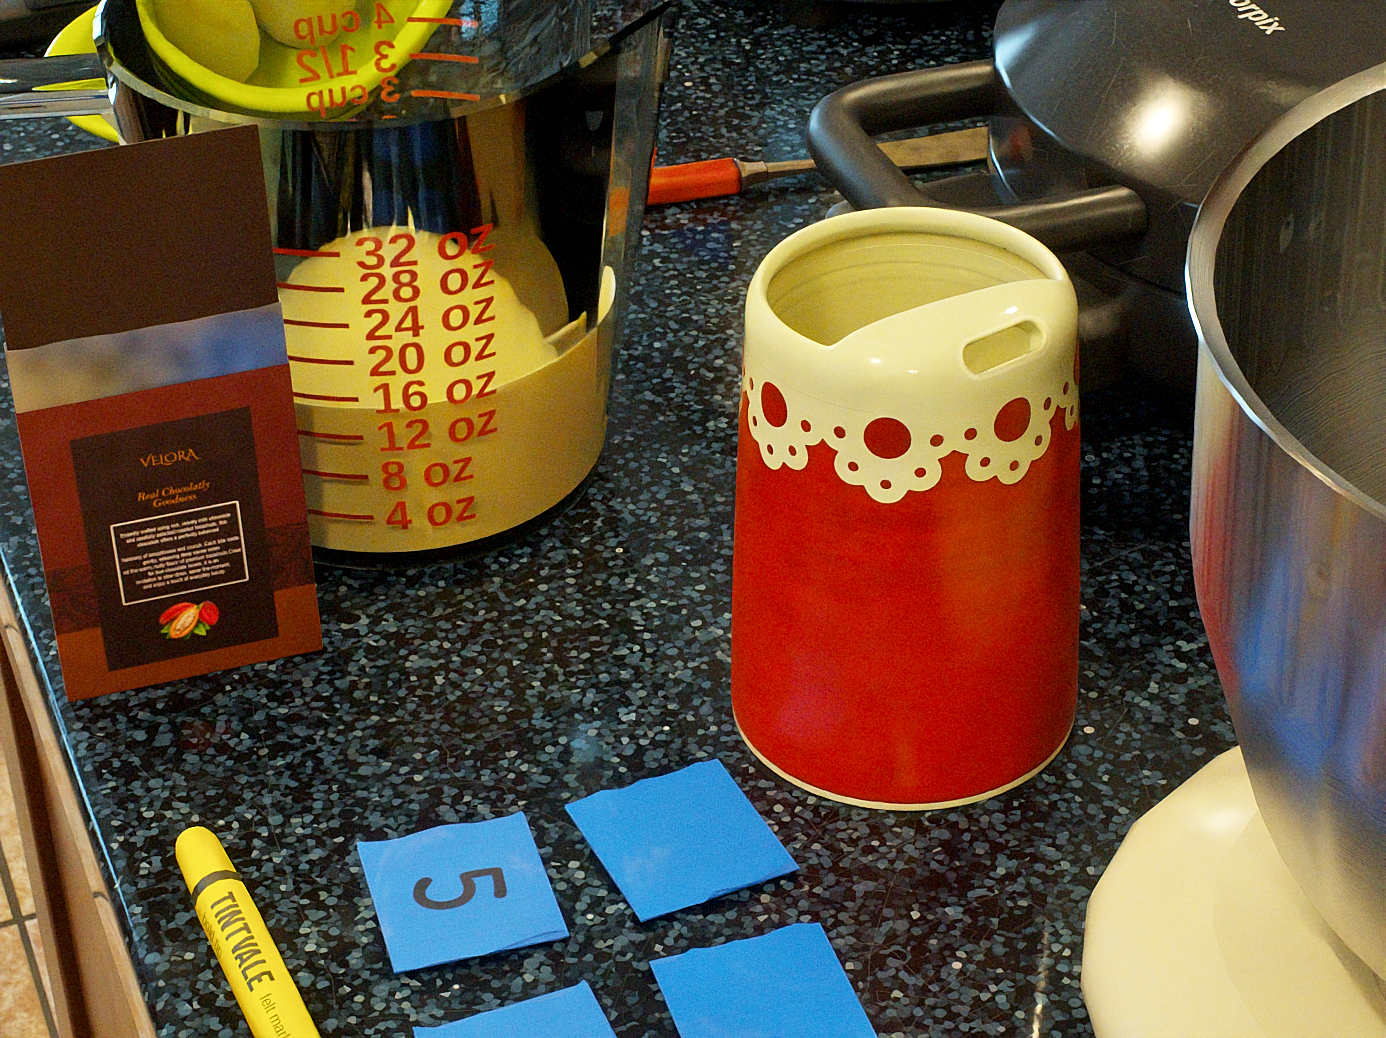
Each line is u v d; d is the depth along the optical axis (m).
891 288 0.718
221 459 0.728
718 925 0.680
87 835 0.719
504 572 0.794
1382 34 0.791
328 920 0.685
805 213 0.950
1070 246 0.780
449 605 0.783
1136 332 0.805
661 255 0.930
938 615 0.680
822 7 1.057
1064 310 0.667
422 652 0.767
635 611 0.779
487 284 0.742
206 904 0.676
